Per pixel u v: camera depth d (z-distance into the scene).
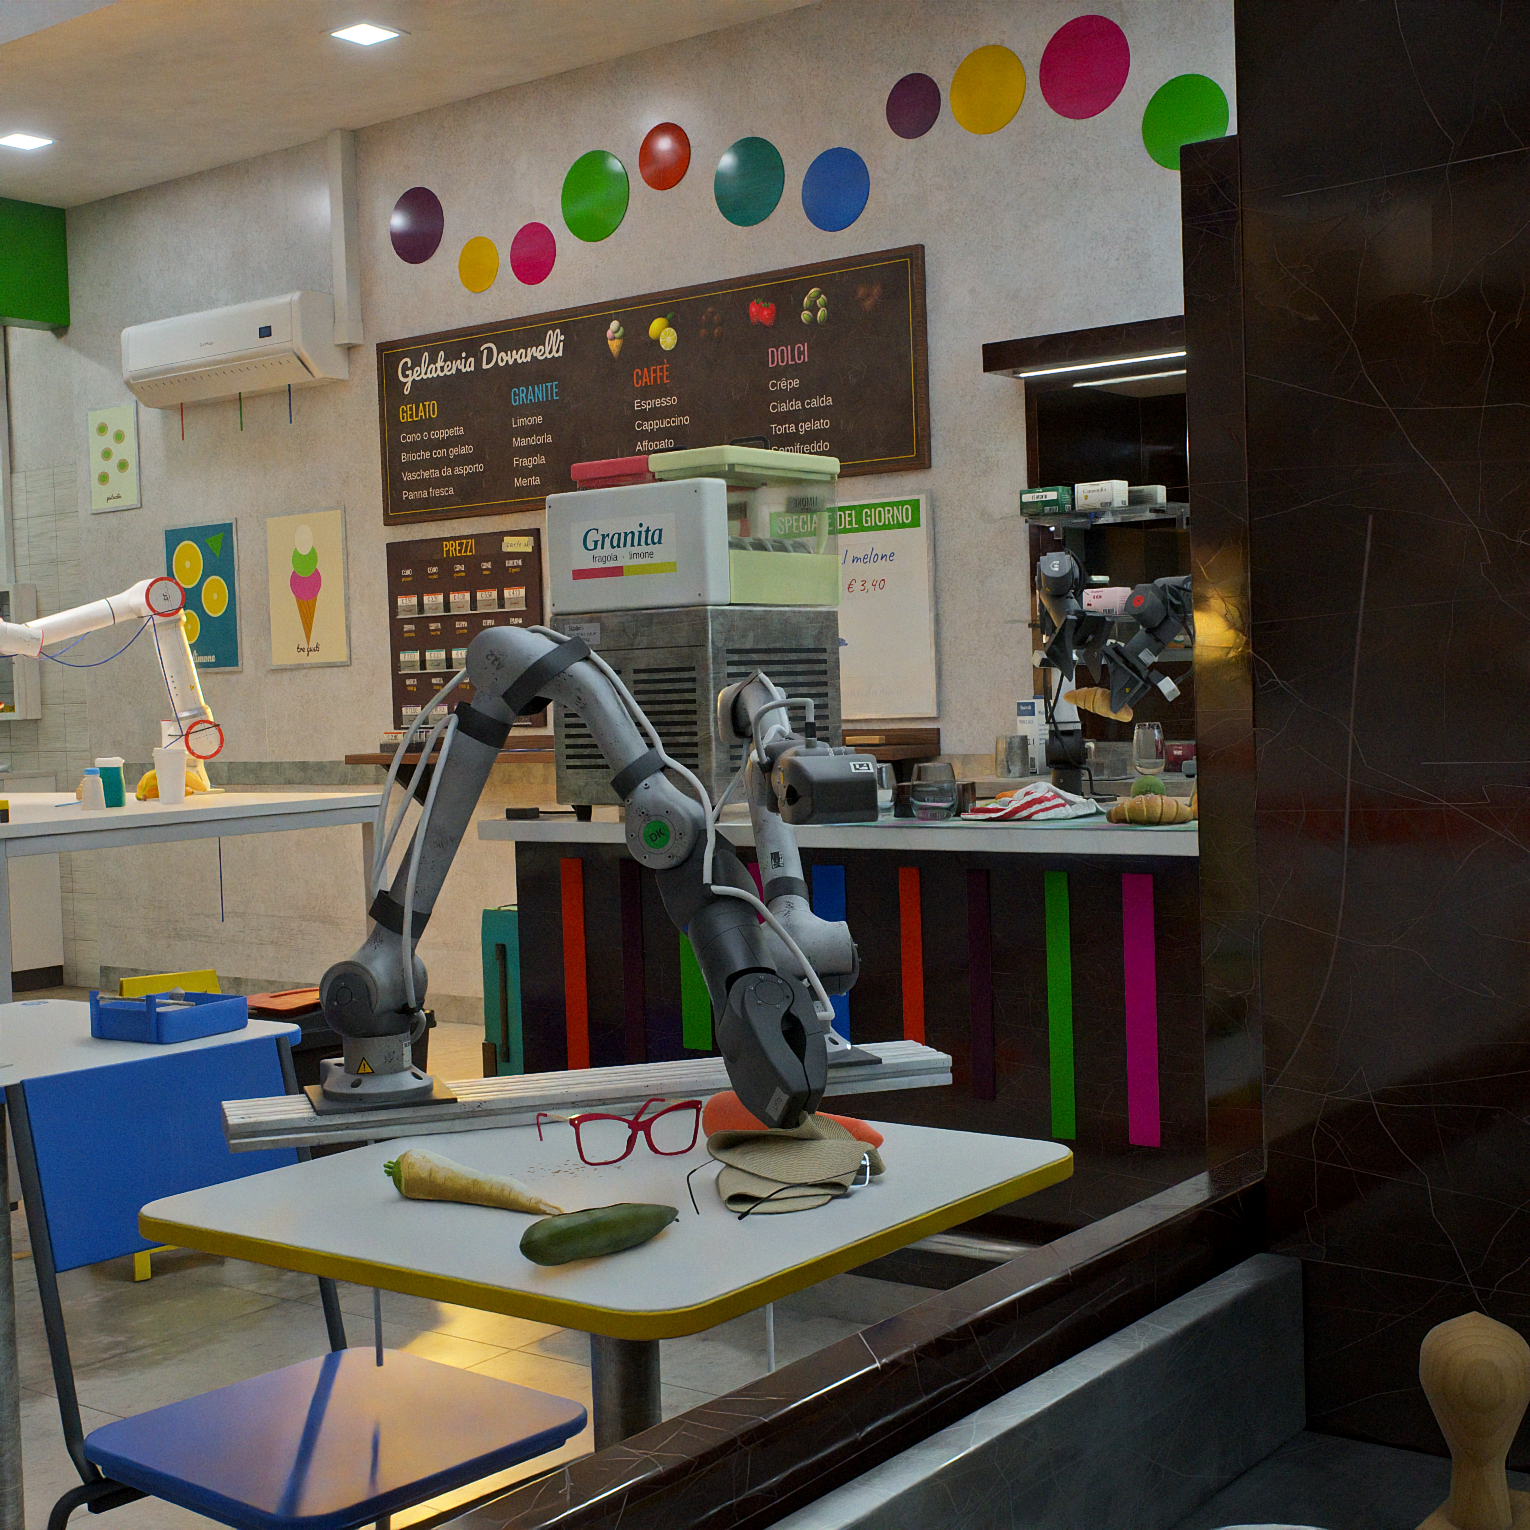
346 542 7.851
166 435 8.456
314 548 7.948
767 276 6.585
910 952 3.741
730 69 6.674
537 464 7.208
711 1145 1.797
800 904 2.228
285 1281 4.281
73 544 8.862
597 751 4.065
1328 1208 0.731
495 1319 3.970
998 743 5.709
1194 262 1.822
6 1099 2.160
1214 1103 1.850
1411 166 0.696
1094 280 5.942
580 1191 1.788
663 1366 3.660
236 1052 2.370
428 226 7.505
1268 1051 0.741
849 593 6.470
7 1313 2.704
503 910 6.159
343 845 7.943
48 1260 2.139
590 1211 1.567
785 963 2.173
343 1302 4.118
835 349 6.444
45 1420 3.490
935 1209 1.692
